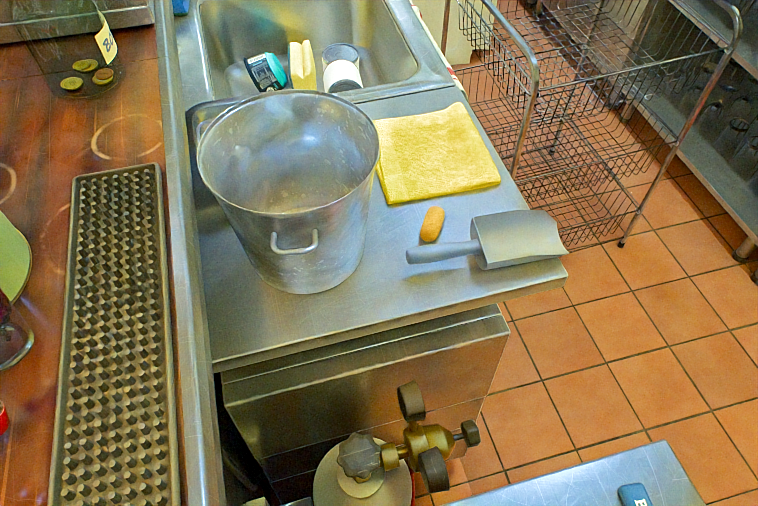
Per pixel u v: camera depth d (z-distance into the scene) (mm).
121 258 525
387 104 970
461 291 738
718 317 1705
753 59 1633
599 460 607
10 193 579
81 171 598
